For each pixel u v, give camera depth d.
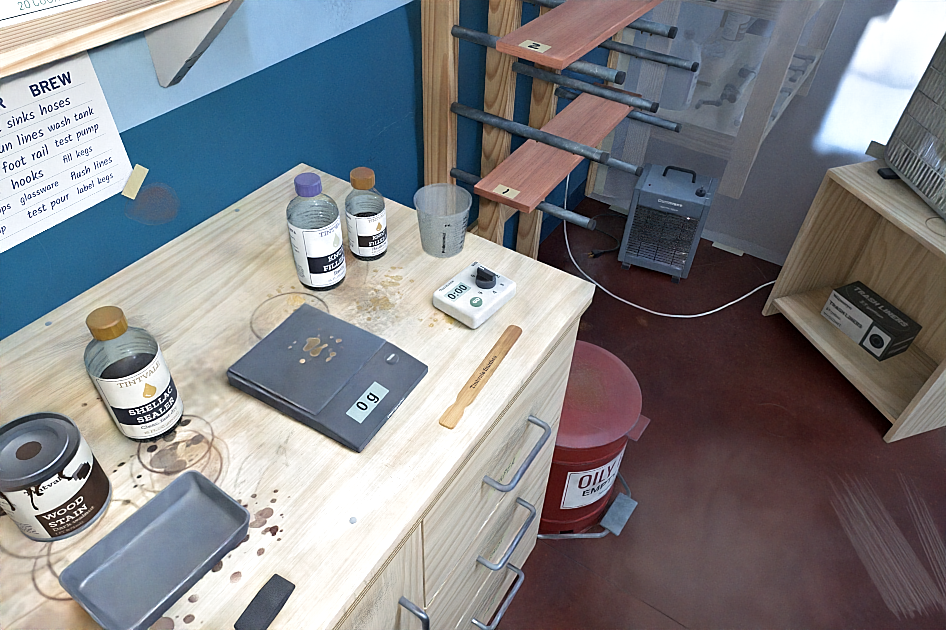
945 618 1.561
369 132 1.377
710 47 3.258
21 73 0.786
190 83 0.978
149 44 0.894
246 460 0.767
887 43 4.078
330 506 0.729
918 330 2.003
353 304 0.963
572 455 1.409
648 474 1.806
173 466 0.759
